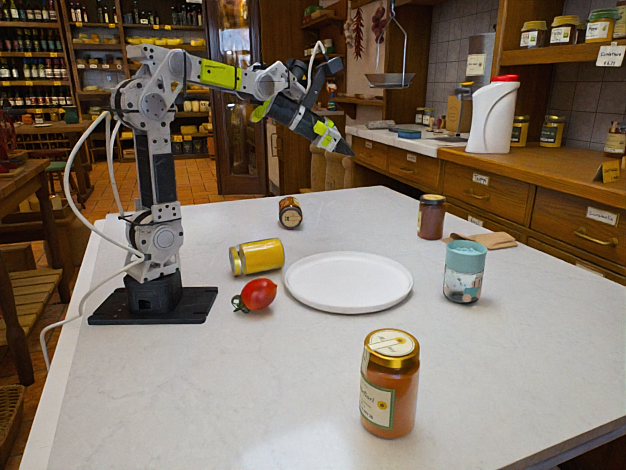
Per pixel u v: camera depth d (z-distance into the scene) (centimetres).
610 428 54.1
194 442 50.7
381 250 108.3
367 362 49.1
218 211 142.0
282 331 73.2
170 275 77.3
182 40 643.8
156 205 72.9
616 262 100.9
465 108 202.3
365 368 49.4
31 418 151.5
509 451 49.2
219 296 85.3
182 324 75.5
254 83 82.1
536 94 165.2
